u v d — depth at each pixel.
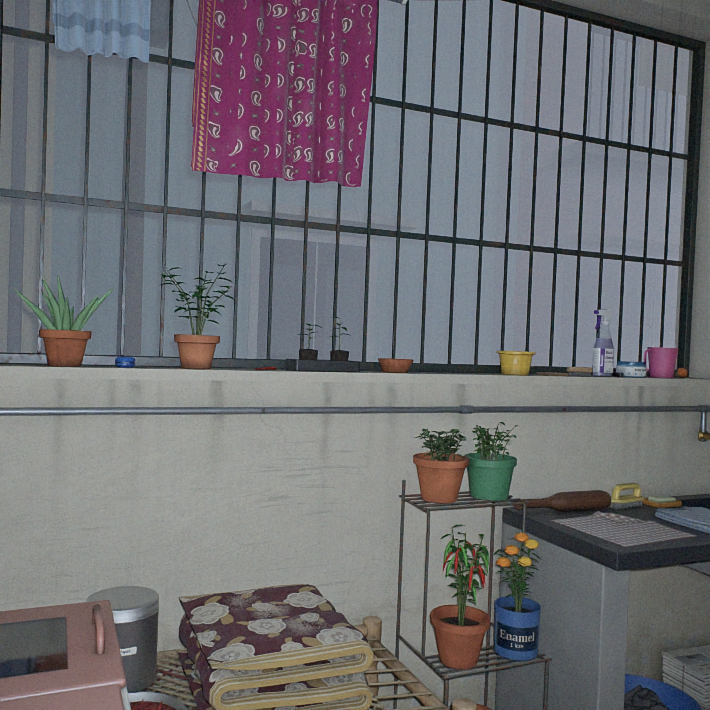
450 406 2.338
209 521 2.066
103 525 1.951
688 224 2.981
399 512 2.311
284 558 2.161
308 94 1.904
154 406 1.993
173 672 2.041
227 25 1.836
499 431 2.453
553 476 2.551
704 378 2.917
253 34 1.838
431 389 2.342
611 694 2.037
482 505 2.178
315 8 1.898
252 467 2.111
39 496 1.885
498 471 2.221
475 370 2.578
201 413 2.008
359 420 2.243
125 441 1.966
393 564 2.309
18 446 1.861
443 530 2.379
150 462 1.994
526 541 2.154
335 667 1.639
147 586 2.003
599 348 2.673
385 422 2.279
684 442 2.798
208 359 2.080
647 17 2.765
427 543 2.110
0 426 1.843
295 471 2.165
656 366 2.792
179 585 2.038
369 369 2.411
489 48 2.570
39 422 1.879
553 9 2.663
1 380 1.840
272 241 2.276
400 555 2.267
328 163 1.937
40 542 1.890
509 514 2.426
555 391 2.542
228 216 2.228
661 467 2.754
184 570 2.043
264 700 1.573
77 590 1.931
